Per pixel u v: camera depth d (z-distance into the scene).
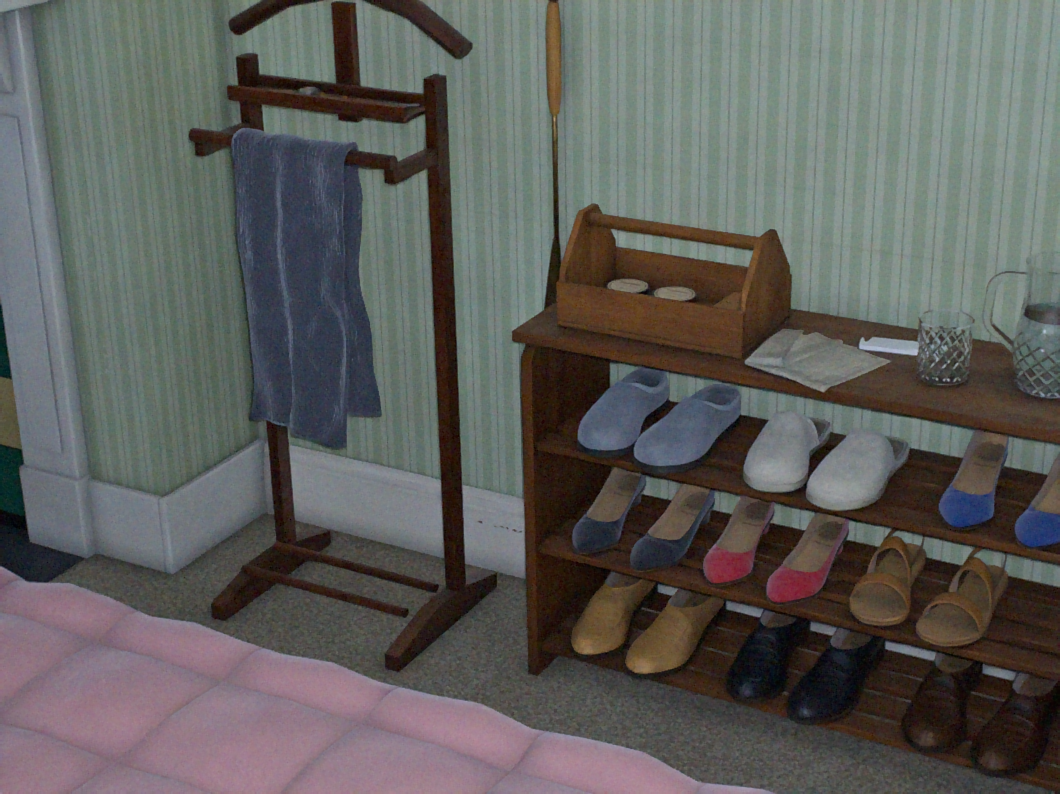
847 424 3.030
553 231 3.180
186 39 3.289
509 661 3.194
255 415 3.199
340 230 2.947
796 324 2.902
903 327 2.881
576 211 3.142
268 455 3.692
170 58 3.260
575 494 3.151
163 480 3.455
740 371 2.729
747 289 2.750
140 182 3.248
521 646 3.239
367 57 3.242
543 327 2.913
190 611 3.377
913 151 2.805
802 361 2.748
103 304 3.360
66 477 3.523
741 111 2.923
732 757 2.914
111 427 3.467
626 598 3.154
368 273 3.415
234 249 3.521
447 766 1.784
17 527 3.690
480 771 1.783
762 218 2.972
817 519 3.002
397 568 3.513
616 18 2.974
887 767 2.880
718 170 2.981
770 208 2.959
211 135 3.025
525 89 3.106
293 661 1.965
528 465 2.994
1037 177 2.725
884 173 2.841
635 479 3.197
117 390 3.423
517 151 3.158
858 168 2.860
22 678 1.947
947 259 2.841
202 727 1.852
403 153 3.278
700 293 2.986
